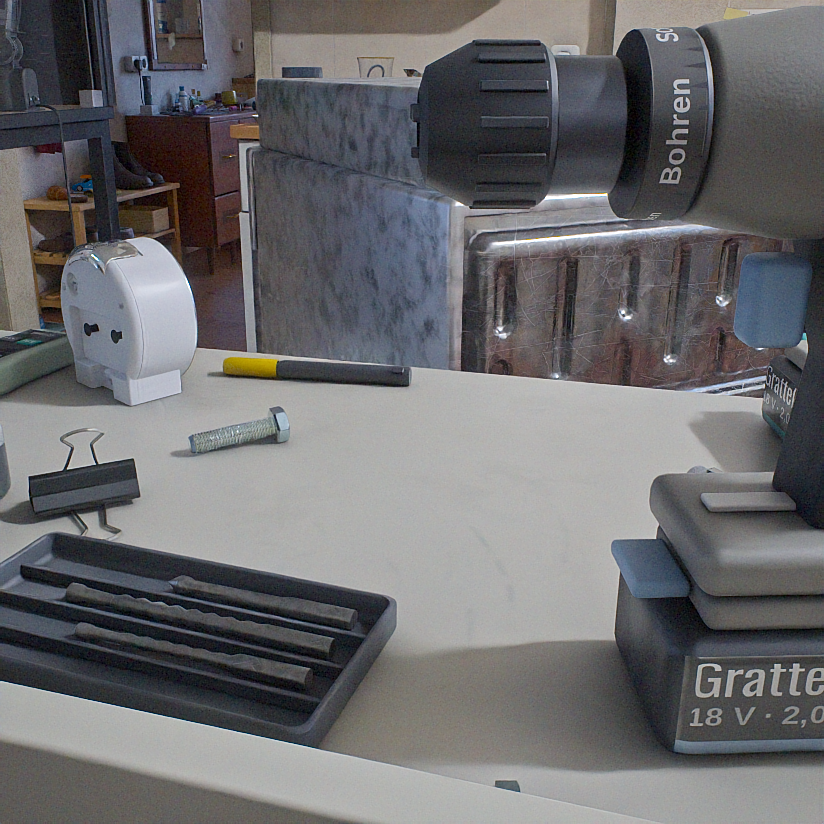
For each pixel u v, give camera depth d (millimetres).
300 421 596
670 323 1014
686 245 981
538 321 923
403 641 371
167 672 341
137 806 237
